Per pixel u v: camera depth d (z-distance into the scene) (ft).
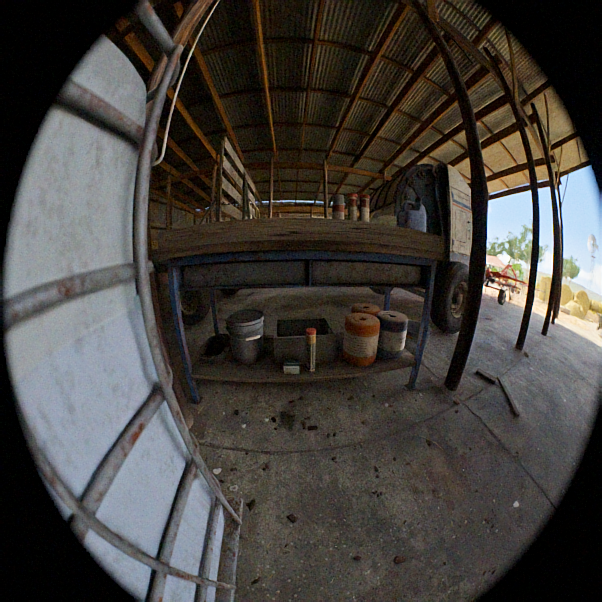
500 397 2.394
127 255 0.518
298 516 1.440
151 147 0.417
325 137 13.085
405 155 13.747
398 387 3.727
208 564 0.383
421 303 10.715
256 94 7.838
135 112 0.307
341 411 3.231
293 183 22.864
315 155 16.130
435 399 3.118
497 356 3.927
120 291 0.470
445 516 0.975
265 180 21.401
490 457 1.356
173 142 9.631
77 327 0.236
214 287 2.882
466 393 2.984
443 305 5.540
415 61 4.057
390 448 2.304
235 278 2.955
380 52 3.935
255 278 2.994
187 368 2.933
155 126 0.392
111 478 0.181
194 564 0.322
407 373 4.181
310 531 1.254
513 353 3.742
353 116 10.115
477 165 2.026
